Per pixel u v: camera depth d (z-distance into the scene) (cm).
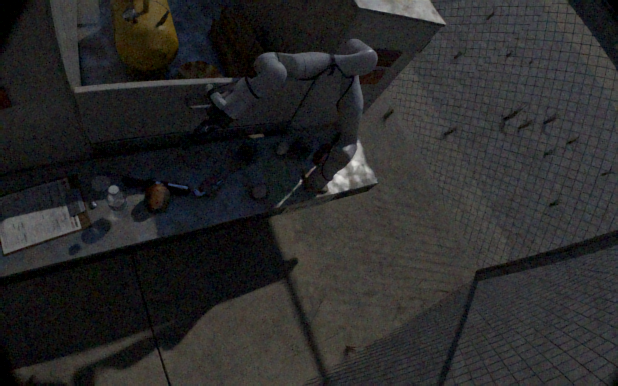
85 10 128.8
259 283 179.6
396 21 111.2
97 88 87.9
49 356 122.6
